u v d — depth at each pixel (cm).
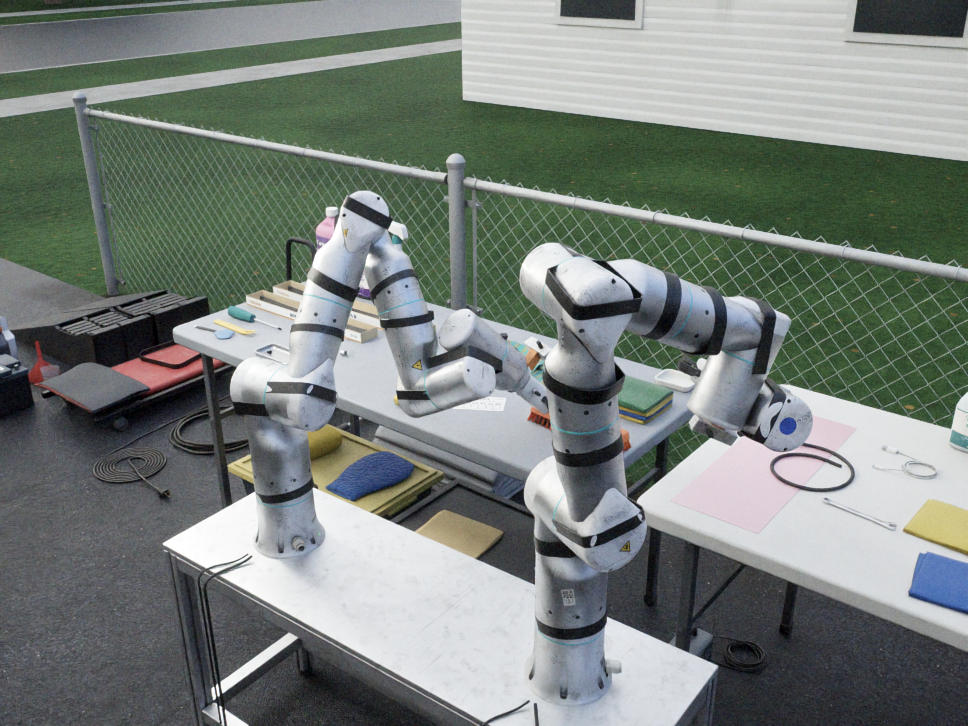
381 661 178.5
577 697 167.8
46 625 280.4
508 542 263.7
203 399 415.4
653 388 240.4
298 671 260.6
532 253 142.7
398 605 193.3
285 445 199.8
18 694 255.0
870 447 222.1
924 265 256.7
